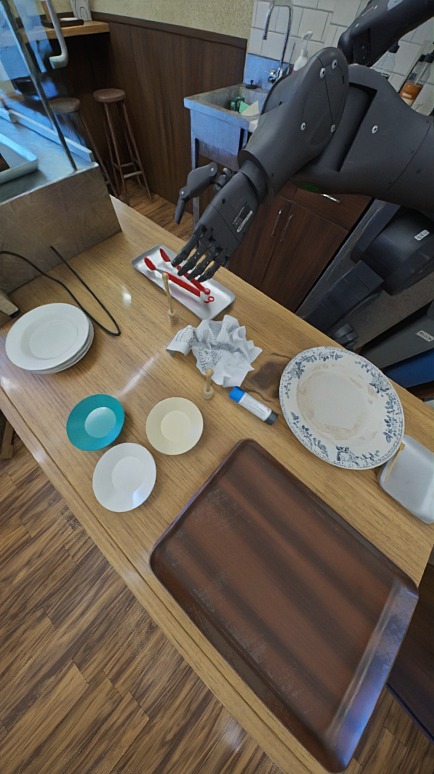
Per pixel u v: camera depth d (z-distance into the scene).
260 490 0.254
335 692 0.183
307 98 0.180
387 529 0.262
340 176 0.241
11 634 0.796
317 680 0.186
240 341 0.345
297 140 0.203
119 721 0.712
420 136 0.205
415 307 0.892
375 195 0.262
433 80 0.713
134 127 1.761
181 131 1.512
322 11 0.761
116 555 0.240
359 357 0.343
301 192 0.894
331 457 0.276
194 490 0.272
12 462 1.065
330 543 0.234
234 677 0.201
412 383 1.232
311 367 0.340
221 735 0.709
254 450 0.271
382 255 0.468
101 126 1.814
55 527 0.960
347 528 0.233
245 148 0.221
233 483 0.256
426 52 0.672
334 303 0.627
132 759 0.671
